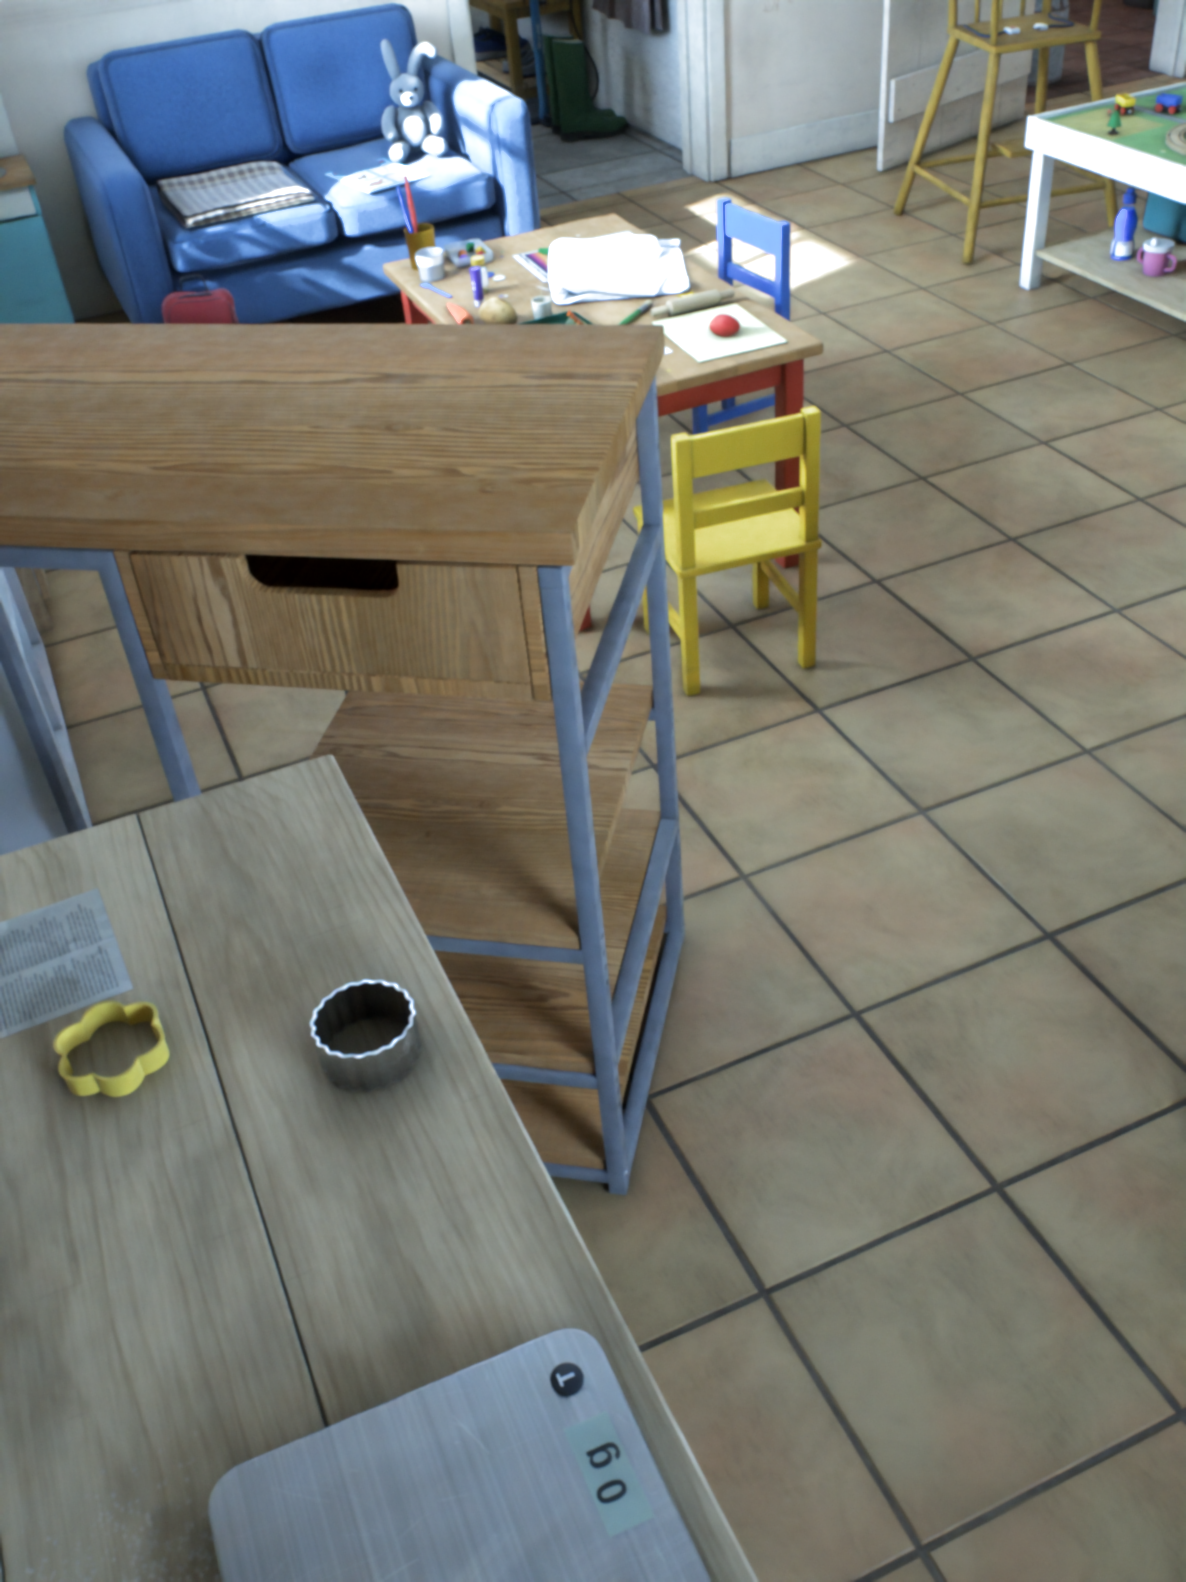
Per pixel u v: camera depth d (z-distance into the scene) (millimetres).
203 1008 1032
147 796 2705
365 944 1070
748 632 2978
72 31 4310
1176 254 4117
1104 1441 1628
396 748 1946
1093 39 4289
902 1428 1658
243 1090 970
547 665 1412
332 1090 963
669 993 2189
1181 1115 1963
